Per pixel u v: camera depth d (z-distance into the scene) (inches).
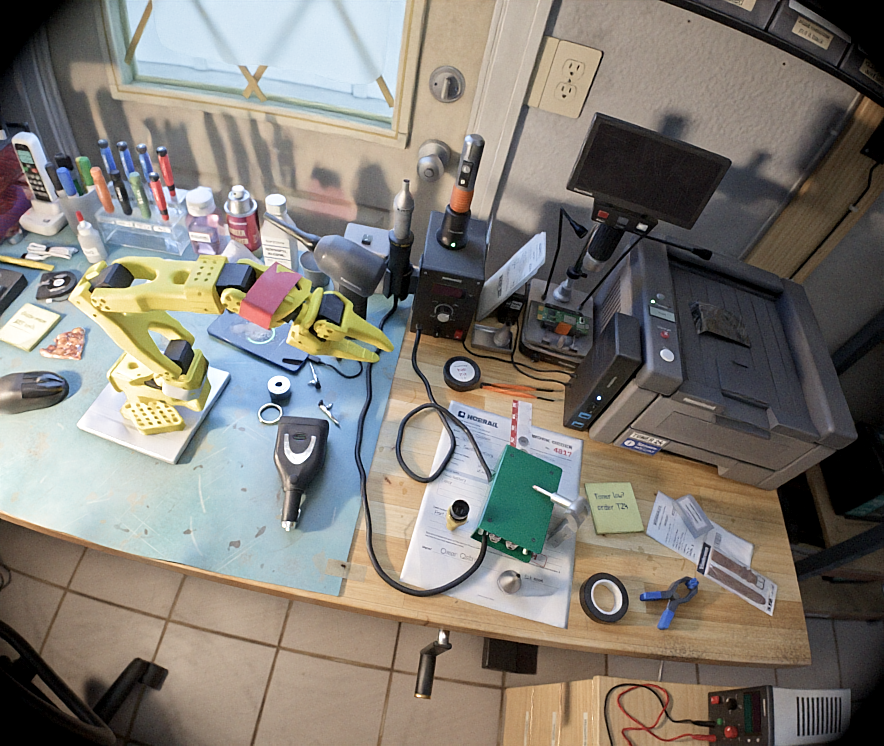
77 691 39.13
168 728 39.35
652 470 28.07
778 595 24.49
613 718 26.91
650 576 24.09
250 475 23.55
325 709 43.12
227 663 43.83
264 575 20.91
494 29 27.89
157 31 30.16
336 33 29.77
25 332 25.49
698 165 21.00
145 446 22.91
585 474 27.11
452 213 26.36
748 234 35.91
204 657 43.71
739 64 26.45
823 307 40.10
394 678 45.87
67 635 41.86
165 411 23.50
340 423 26.18
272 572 21.05
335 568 21.66
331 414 26.14
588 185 23.01
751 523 27.01
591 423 28.44
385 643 47.69
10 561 44.36
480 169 34.88
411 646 47.95
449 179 37.64
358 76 31.82
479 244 28.70
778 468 26.19
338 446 25.34
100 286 16.73
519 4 25.80
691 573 24.54
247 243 30.89
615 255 39.72
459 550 23.28
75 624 42.66
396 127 34.22
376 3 28.08
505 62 28.63
